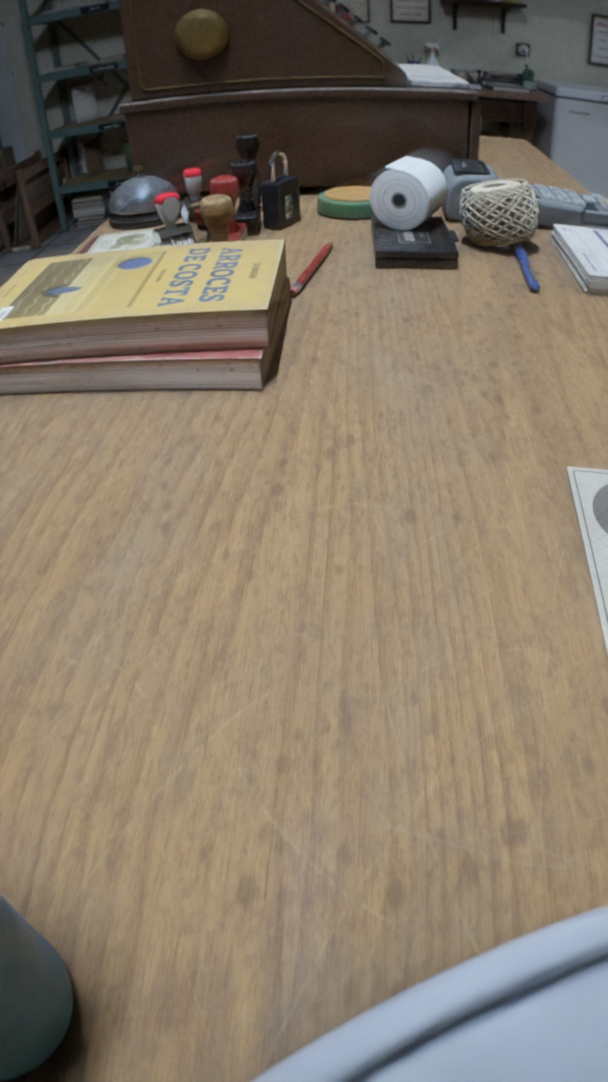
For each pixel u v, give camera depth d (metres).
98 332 0.388
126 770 0.223
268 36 0.607
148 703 0.243
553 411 0.373
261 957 0.176
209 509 0.322
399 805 0.210
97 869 0.197
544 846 0.195
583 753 0.218
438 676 0.246
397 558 0.292
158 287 0.409
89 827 0.208
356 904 0.187
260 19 0.593
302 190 0.760
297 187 0.631
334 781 0.218
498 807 0.207
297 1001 0.167
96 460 0.357
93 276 0.436
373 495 0.324
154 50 0.621
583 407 0.376
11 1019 0.123
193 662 0.256
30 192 3.587
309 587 0.282
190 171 0.573
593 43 3.126
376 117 0.664
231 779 0.220
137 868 0.198
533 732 0.226
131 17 0.591
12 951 0.121
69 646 0.264
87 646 0.264
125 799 0.215
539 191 0.635
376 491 0.326
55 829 0.207
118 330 0.387
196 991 0.169
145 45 0.616
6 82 3.532
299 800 0.213
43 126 3.429
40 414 0.397
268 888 0.192
